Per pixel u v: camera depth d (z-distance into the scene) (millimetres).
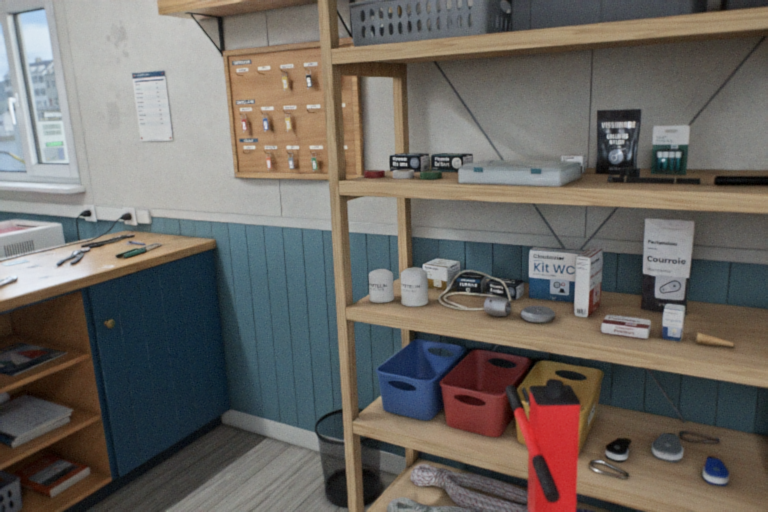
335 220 1783
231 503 2351
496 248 2055
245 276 2661
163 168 2769
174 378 2579
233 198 2599
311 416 2654
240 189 2568
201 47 2500
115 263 2329
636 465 1639
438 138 2074
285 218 2476
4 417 2242
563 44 1367
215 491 2430
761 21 1180
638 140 1606
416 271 1806
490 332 1616
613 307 1741
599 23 1322
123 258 2405
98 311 2237
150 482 2506
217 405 2817
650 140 1752
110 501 2393
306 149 2326
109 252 2522
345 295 1832
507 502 2029
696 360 1378
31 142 3282
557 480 986
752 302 1713
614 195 1385
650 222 1652
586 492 1583
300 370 2625
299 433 2712
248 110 2422
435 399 1911
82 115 2966
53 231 3047
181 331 2591
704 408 1840
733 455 1666
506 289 1829
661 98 1714
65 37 2899
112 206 3000
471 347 2187
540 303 1800
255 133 2431
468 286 1907
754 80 1598
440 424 1888
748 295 1714
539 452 935
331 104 1702
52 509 2184
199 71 2534
